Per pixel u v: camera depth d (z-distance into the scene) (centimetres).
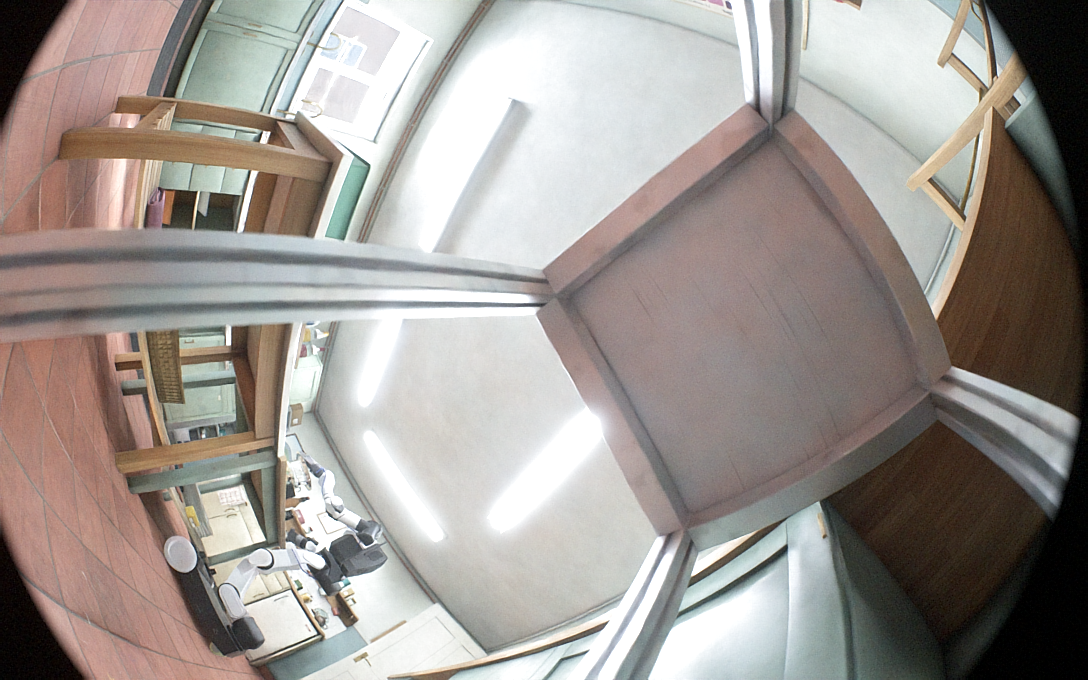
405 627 229.6
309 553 154.3
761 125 26.0
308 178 73.9
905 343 20.8
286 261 17.7
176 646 34.1
